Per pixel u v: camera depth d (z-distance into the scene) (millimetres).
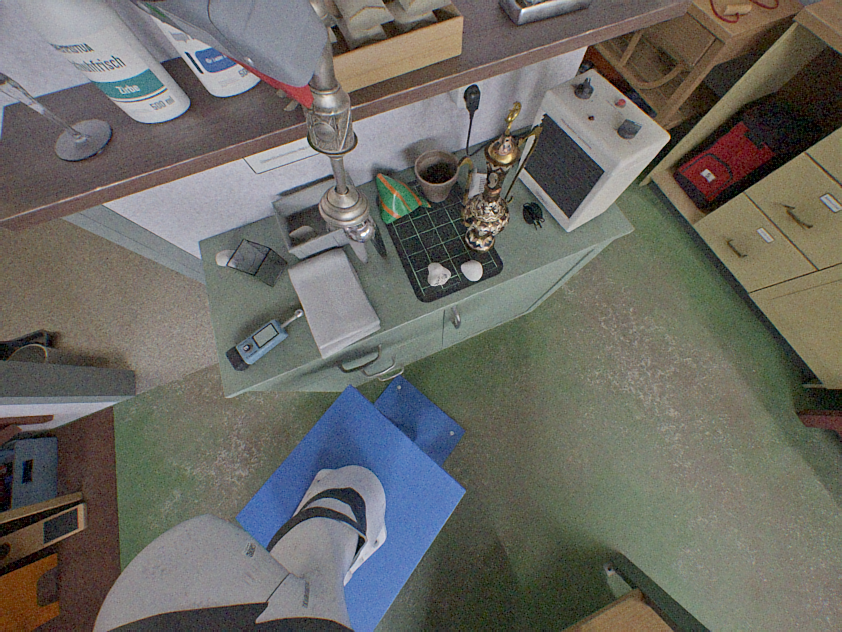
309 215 768
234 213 726
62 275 1720
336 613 274
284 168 670
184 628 215
